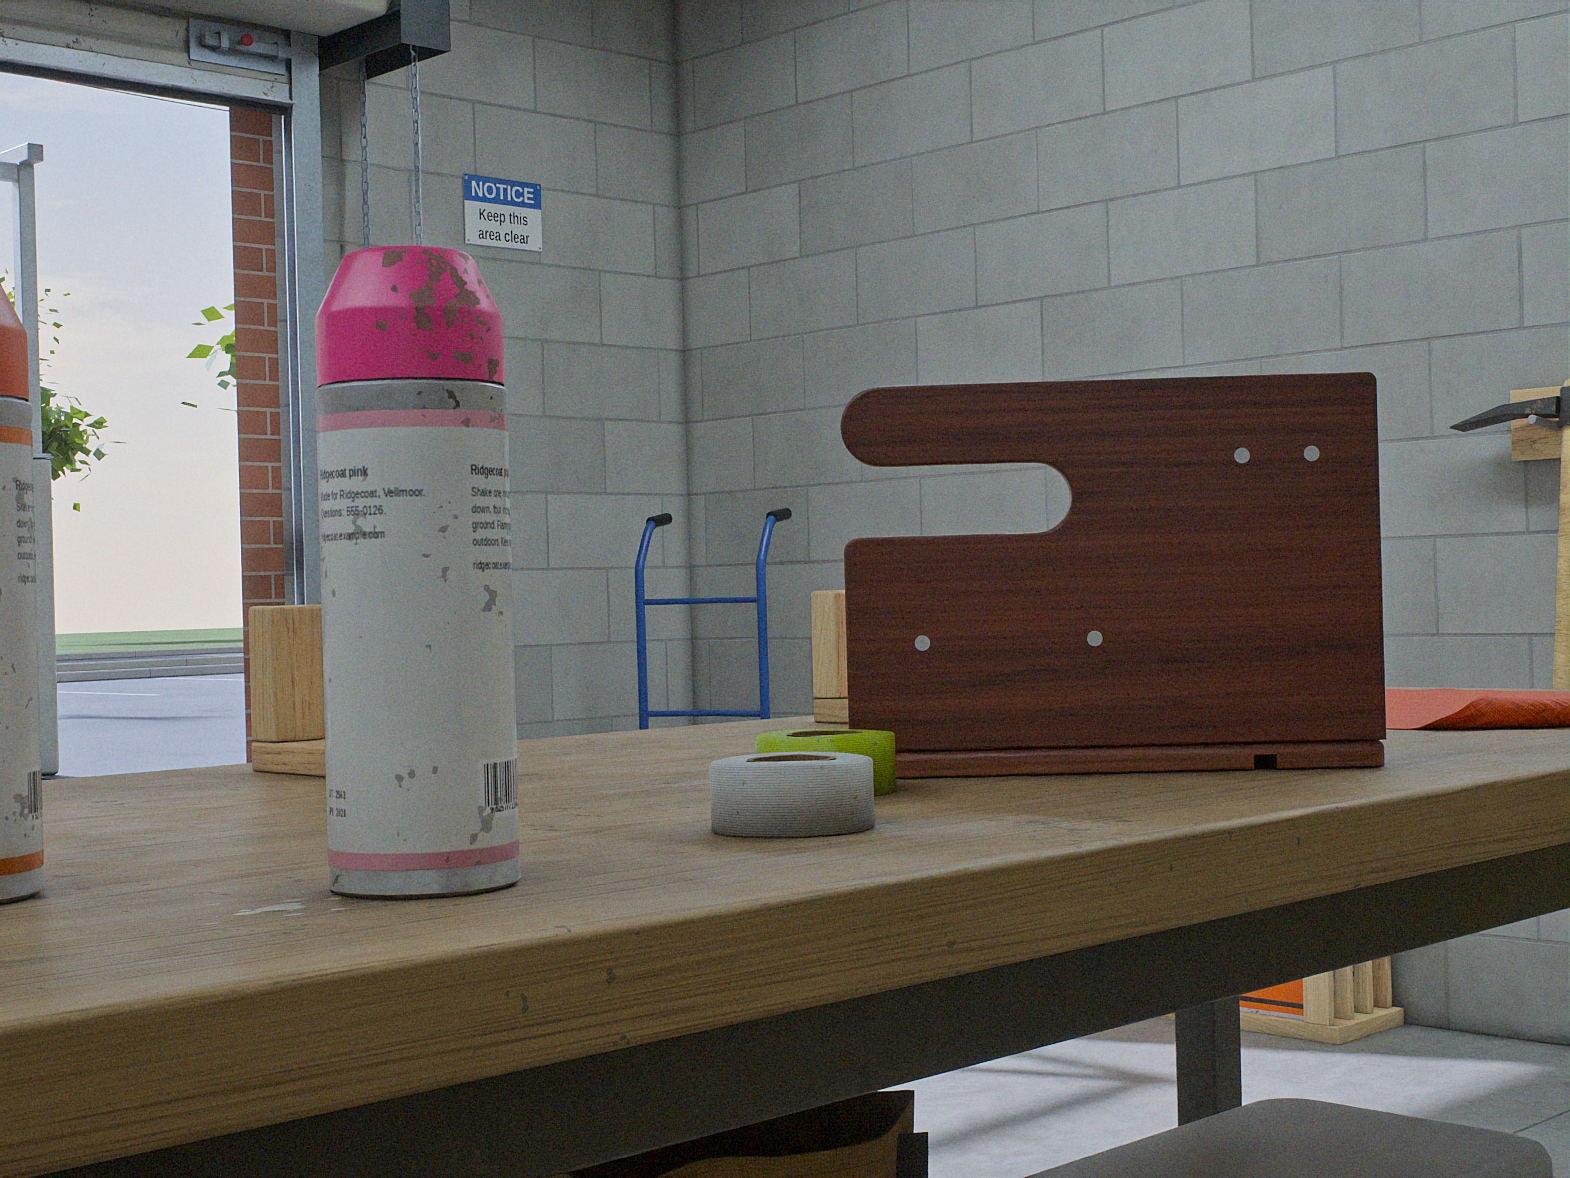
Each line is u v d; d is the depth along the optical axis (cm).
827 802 87.9
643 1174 130.0
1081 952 87.9
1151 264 492.8
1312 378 112.3
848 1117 132.8
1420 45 443.5
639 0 599.6
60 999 55.8
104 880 80.0
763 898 71.0
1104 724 112.7
